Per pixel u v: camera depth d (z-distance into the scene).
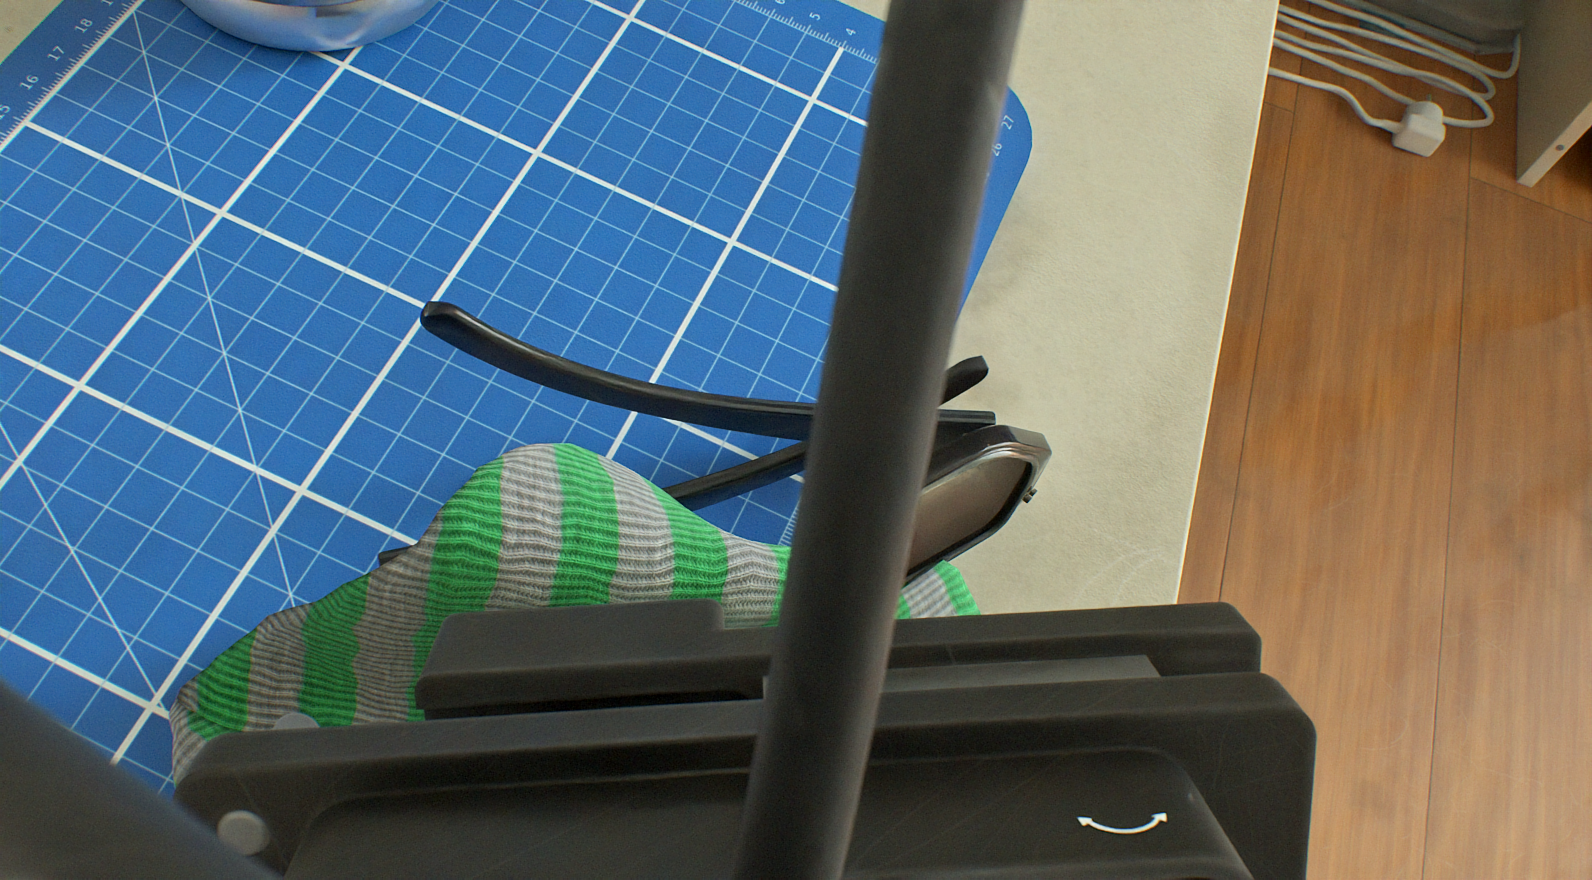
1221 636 0.153
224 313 0.307
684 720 0.138
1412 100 1.509
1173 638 0.152
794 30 0.374
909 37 0.059
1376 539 1.249
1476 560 1.257
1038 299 0.350
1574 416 1.353
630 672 0.151
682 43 0.365
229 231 0.317
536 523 0.239
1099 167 0.374
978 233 0.352
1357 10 1.573
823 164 0.354
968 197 0.061
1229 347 1.322
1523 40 1.584
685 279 0.331
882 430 0.064
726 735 0.135
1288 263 1.382
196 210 0.318
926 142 0.059
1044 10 0.398
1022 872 0.119
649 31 0.365
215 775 0.134
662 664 0.151
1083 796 0.129
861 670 0.069
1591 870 1.135
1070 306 0.351
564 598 0.243
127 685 0.267
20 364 0.294
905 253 0.061
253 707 0.265
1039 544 0.318
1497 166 1.495
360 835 0.129
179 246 0.313
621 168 0.343
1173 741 0.137
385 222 0.325
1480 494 1.291
